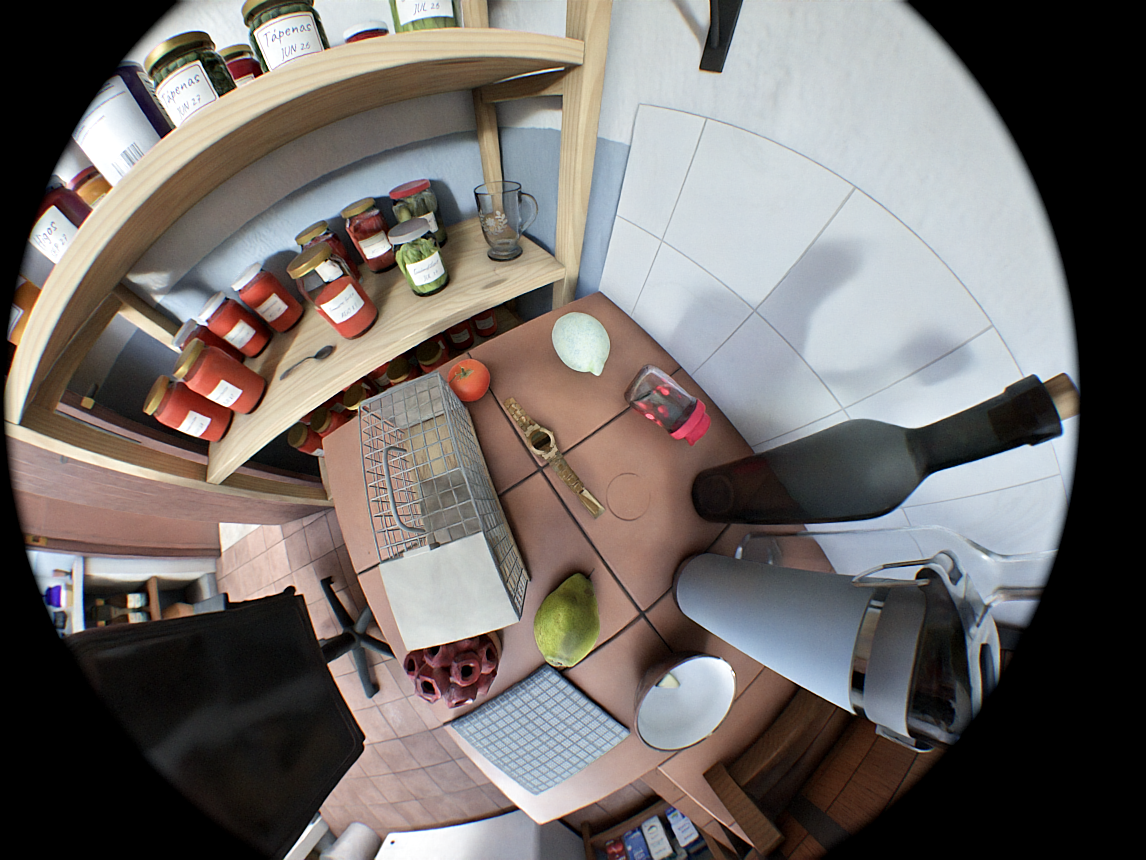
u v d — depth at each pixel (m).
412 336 0.318
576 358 0.284
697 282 0.239
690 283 0.248
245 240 0.218
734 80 0.073
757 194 0.126
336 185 0.271
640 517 0.242
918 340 0.060
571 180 0.253
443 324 0.338
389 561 0.134
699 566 0.180
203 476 0.188
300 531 0.832
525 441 0.285
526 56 0.101
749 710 0.106
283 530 0.818
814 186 0.084
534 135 0.292
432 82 0.146
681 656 0.136
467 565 0.137
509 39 0.083
